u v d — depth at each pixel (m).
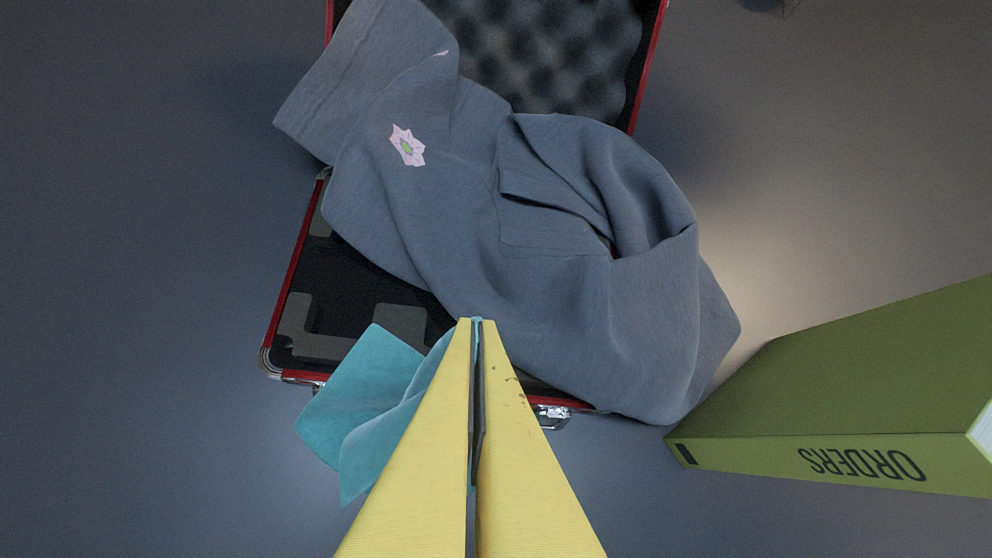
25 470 0.255
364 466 0.125
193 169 0.351
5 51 0.370
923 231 0.448
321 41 0.429
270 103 0.389
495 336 0.116
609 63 0.338
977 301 0.205
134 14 0.408
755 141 0.465
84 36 0.389
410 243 0.266
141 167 0.345
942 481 0.151
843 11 0.599
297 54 0.418
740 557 0.295
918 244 0.439
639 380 0.252
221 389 0.289
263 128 0.377
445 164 0.319
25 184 0.325
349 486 0.123
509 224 0.301
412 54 0.325
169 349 0.294
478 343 0.115
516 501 0.069
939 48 0.599
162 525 0.254
